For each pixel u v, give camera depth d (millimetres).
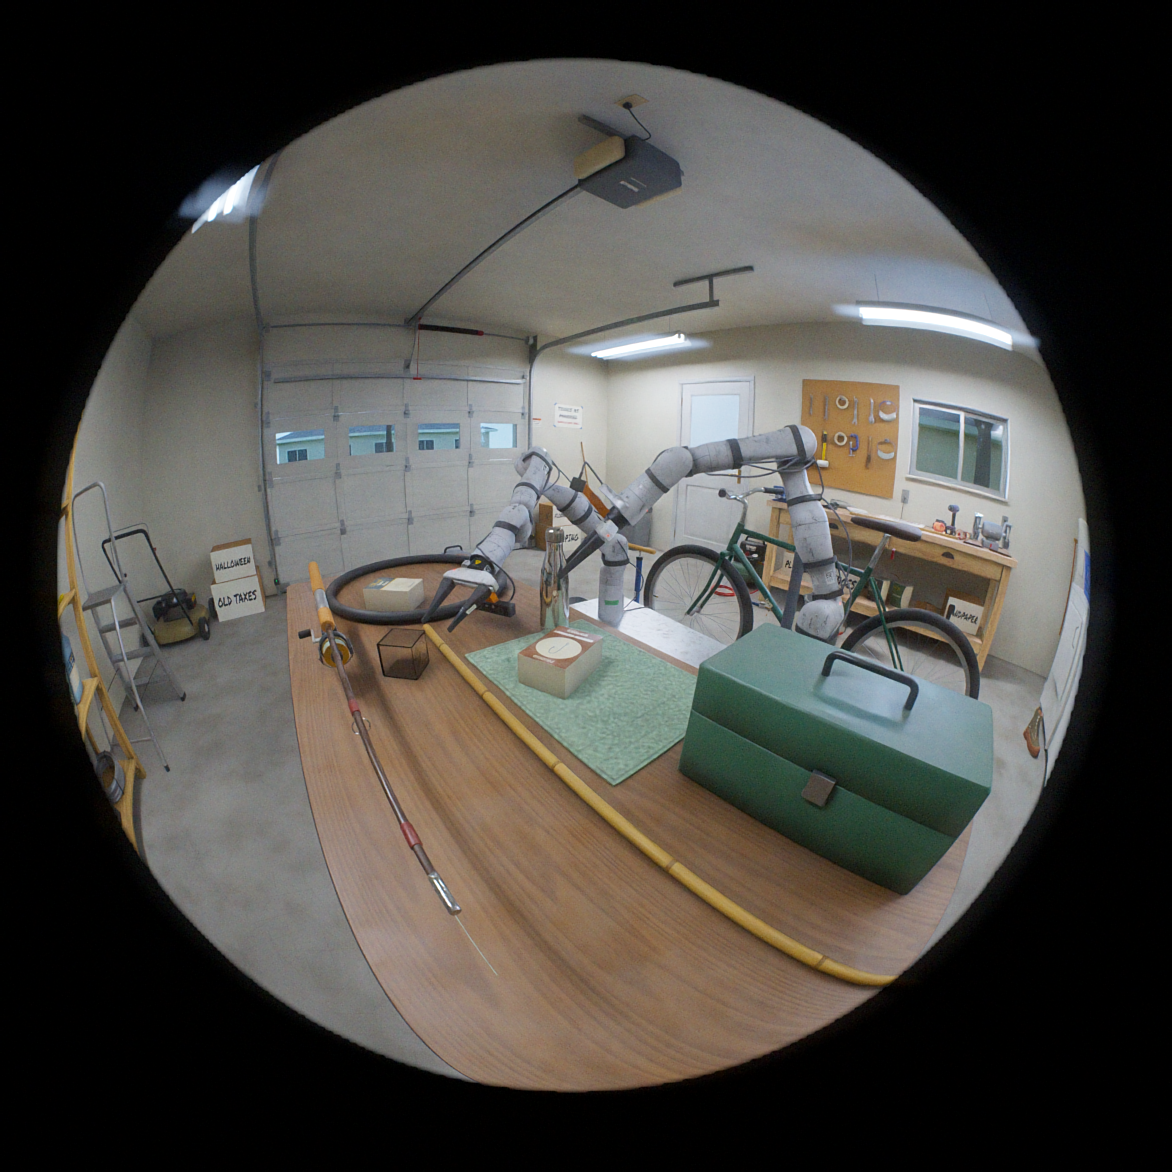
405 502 3687
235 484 2600
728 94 428
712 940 272
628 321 2909
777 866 350
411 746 559
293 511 2995
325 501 3172
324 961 543
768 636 537
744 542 3579
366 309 2796
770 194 1134
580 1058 143
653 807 465
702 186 1215
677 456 810
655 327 3714
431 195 1300
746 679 431
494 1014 194
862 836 304
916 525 2246
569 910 321
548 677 704
